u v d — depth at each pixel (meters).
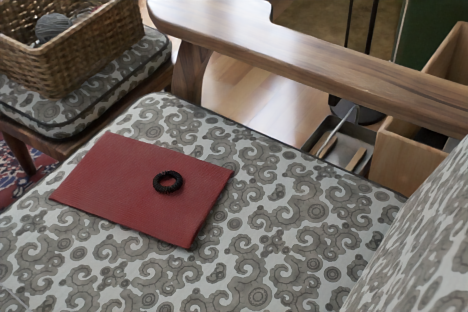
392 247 0.616
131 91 1.271
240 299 0.751
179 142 0.960
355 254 0.784
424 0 1.390
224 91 1.688
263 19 0.904
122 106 1.254
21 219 0.859
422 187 0.693
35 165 1.502
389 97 0.753
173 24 0.911
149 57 1.287
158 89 1.339
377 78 0.783
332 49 0.837
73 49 1.133
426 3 1.394
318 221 0.827
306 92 1.664
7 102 1.195
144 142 0.958
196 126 0.986
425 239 0.463
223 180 0.886
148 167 0.917
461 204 0.406
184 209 0.850
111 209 0.859
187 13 0.929
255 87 1.694
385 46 1.796
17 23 1.243
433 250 0.395
